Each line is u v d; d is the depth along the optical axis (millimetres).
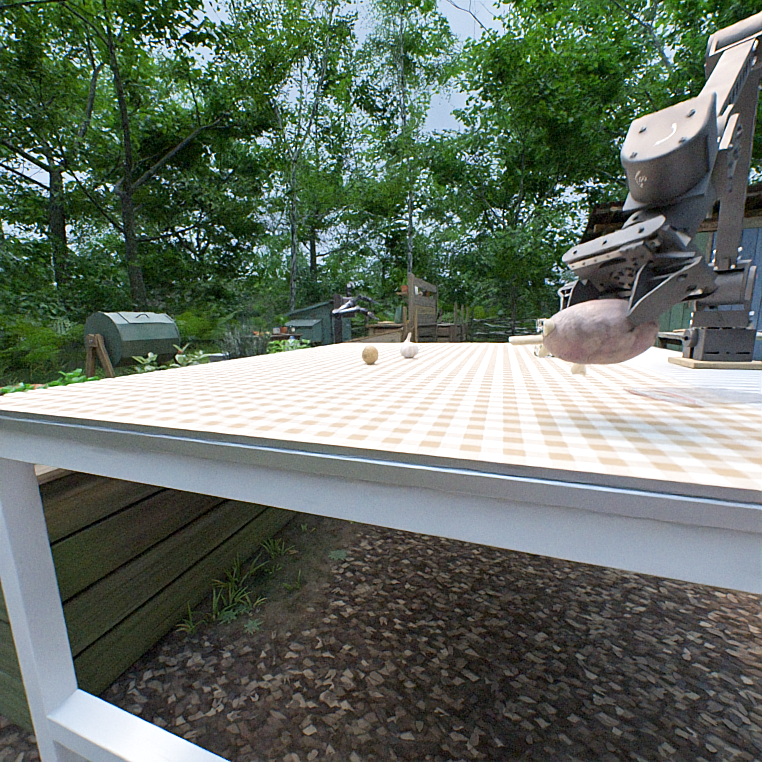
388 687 871
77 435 441
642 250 311
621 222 4496
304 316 6020
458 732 773
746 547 239
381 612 1095
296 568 1299
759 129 8290
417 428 359
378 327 4243
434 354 1136
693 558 250
